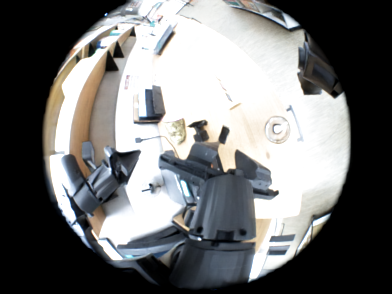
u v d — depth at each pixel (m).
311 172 0.438
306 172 0.491
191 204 0.131
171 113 0.485
